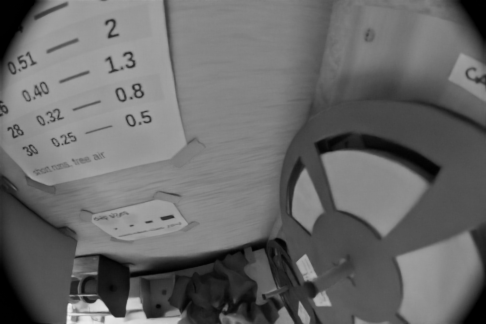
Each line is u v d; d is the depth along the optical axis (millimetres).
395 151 56
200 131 160
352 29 87
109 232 221
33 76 62
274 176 254
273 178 257
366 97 97
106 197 172
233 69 127
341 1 94
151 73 105
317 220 100
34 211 135
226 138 176
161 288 366
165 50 97
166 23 86
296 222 131
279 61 133
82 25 61
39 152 98
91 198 164
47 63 63
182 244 331
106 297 225
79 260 255
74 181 138
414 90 63
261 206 311
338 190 79
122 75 97
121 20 71
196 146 169
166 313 320
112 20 68
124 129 127
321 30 119
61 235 176
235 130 173
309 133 92
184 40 99
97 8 59
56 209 151
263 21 105
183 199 224
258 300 366
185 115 142
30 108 73
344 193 75
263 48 121
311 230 112
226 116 158
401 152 53
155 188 192
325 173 87
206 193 230
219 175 213
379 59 78
